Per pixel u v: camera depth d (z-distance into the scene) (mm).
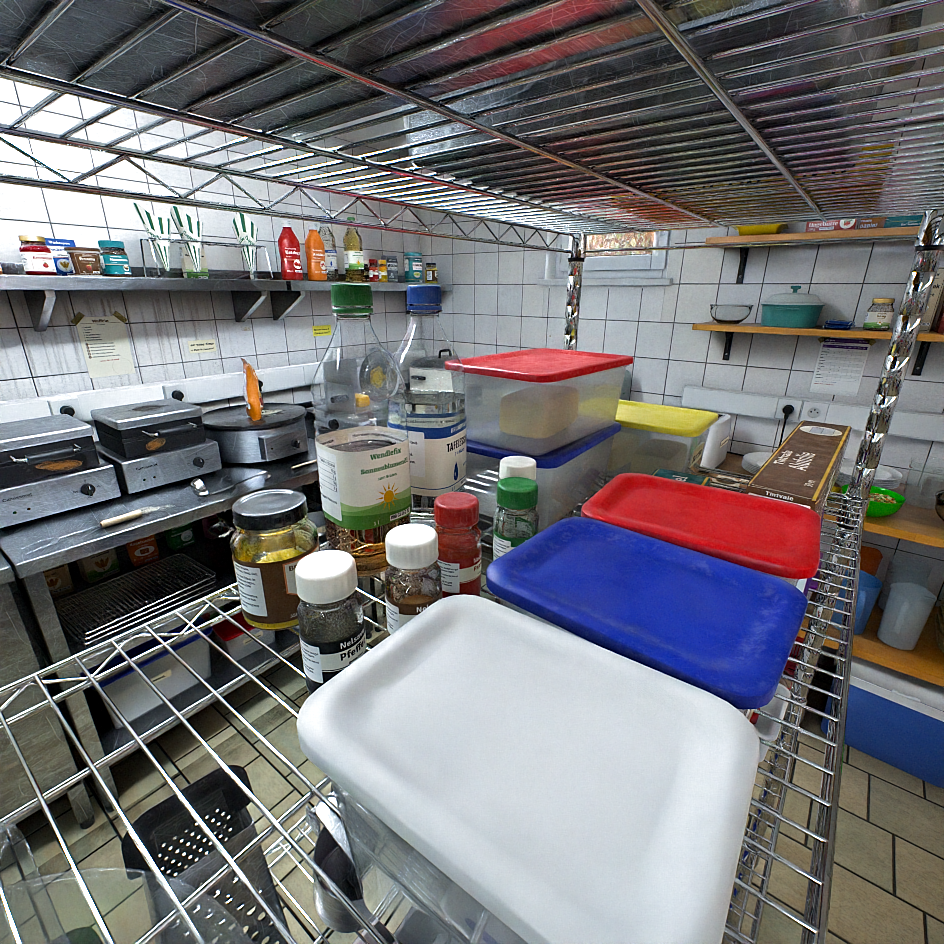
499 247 2581
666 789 171
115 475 1526
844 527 712
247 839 431
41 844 1449
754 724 776
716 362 2098
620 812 164
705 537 346
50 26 188
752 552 319
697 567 308
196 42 199
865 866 1407
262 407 1905
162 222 1675
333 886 241
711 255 2003
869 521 1517
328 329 2537
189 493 1616
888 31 306
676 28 175
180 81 237
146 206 1818
